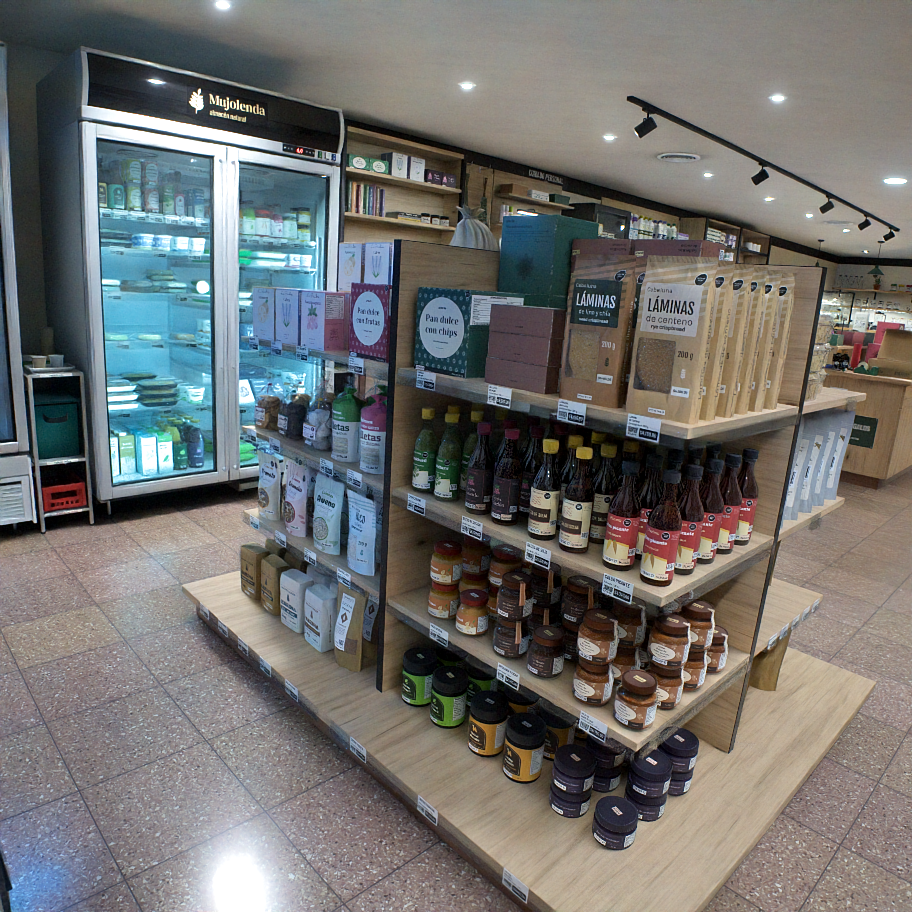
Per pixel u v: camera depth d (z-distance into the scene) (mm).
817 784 1669
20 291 3348
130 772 1562
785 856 1433
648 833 1349
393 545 1692
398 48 3004
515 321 1341
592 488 1345
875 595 2860
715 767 1561
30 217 3301
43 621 2202
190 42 3034
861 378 4592
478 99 3762
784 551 3335
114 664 1996
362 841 1420
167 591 2489
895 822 1540
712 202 6846
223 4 2562
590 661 1286
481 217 5336
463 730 1649
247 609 2177
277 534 2105
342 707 1707
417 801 1428
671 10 2378
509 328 1355
